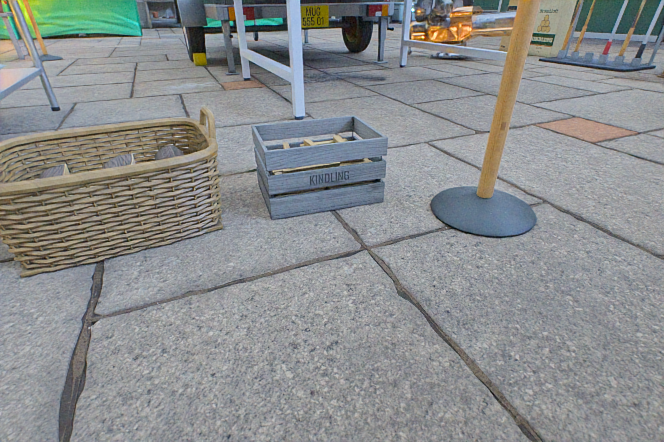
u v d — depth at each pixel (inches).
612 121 70.45
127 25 260.99
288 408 21.76
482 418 21.10
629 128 66.56
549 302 29.05
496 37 223.44
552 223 39.22
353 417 21.23
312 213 41.79
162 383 23.34
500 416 21.20
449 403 21.89
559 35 140.48
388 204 43.37
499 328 26.80
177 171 33.28
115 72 129.32
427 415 21.28
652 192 45.02
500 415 21.25
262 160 39.31
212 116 37.36
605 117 72.85
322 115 77.83
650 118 71.61
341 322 27.48
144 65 143.42
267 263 33.84
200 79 116.31
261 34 275.62
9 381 23.73
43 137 39.22
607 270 32.38
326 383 23.13
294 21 66.03
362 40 162.10
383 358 24.67
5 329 27.49
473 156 56.15
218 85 107.70
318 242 36.70
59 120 76.53
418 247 35.71
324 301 29.44
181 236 36.56
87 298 30.24
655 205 42.24
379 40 138.19
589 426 20.70
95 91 101.59
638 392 22.45
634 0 183.93
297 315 28.17
